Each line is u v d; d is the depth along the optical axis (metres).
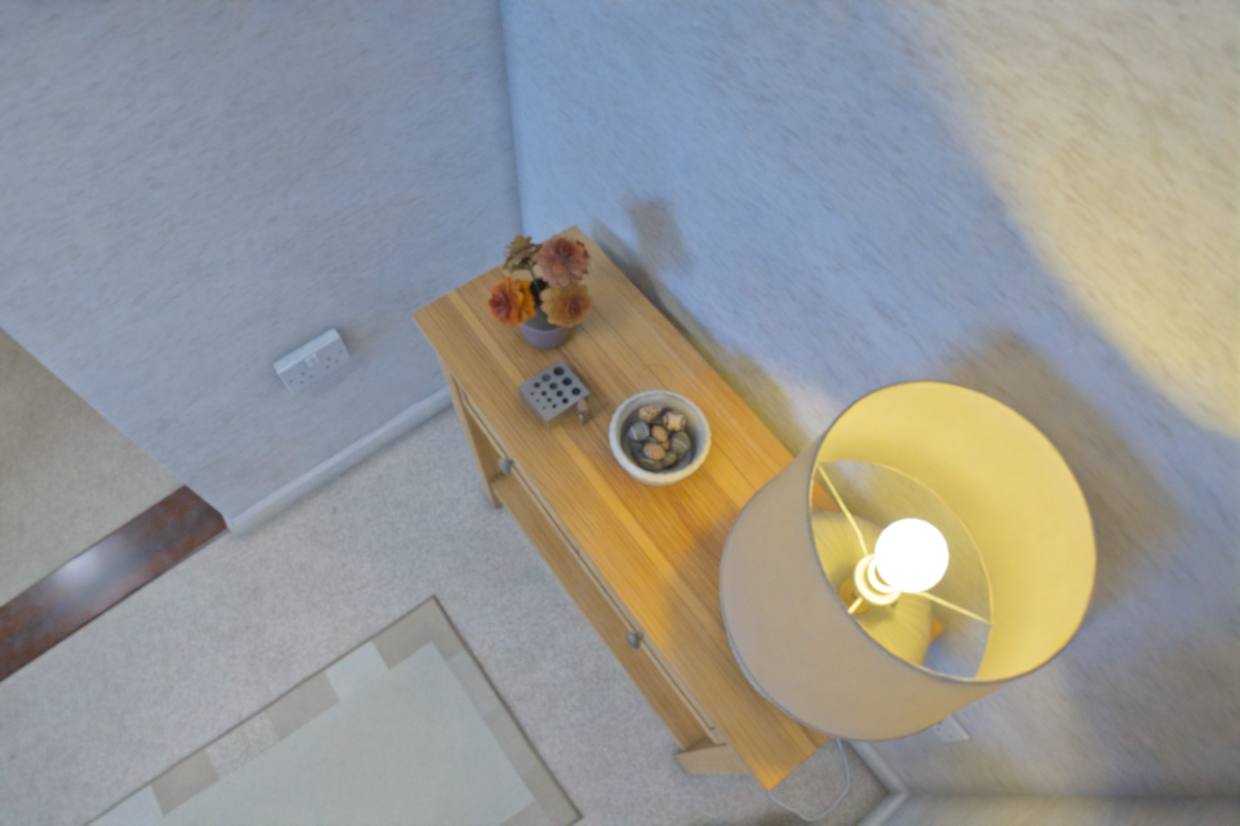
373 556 1.649
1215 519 0.486
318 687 1.499
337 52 0.922
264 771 1.407
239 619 1.566
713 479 0.941
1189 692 0.589
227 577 1.612
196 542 1.646
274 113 0.932
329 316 1.329
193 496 1.702
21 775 1.364
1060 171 0.463
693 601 0.865
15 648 1.496
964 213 0.561
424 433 1.803
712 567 0.885
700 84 0.759
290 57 0.881
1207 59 0.339
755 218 0.817
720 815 1.397
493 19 1.042
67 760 1.388
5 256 0.803
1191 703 0.593
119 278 0.955
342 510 1.701
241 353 1.245
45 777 1.366
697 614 0.857
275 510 1.675
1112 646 0.658
